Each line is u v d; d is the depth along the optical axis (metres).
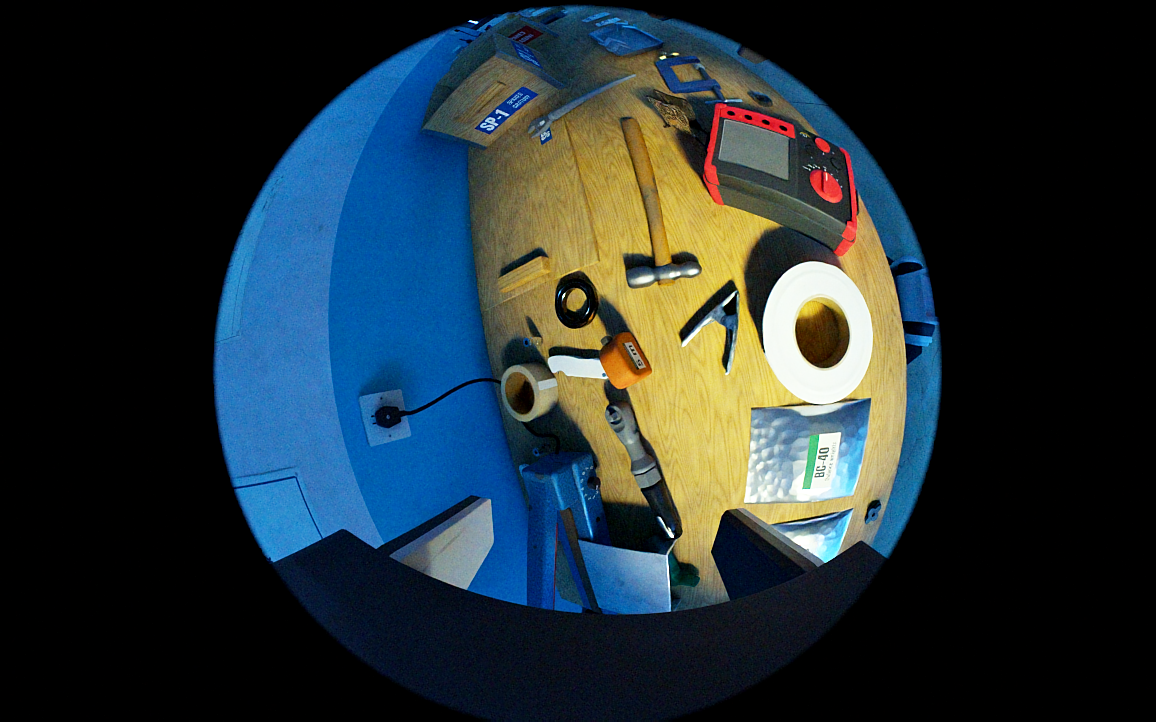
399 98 0.377
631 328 0.406
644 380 0.404
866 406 0.199
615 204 0.387
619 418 0.401
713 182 0.239
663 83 0.268
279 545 0.130
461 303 0.606
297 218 0.246
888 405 0.168
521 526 0.619
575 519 0.444
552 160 0.419
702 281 0.333
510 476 0.632
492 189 0.526
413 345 0.498
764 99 0.169
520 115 0.466
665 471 0.399
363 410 0.360
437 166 0.557
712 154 0.210
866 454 0.194
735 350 0.319
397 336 0.471
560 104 0.405
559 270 0.443
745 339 0.309
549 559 0.370
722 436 0.341
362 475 0.361
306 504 0.239
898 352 0.151
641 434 0.417
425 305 0.530
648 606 0.364
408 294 0.498
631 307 0.401
